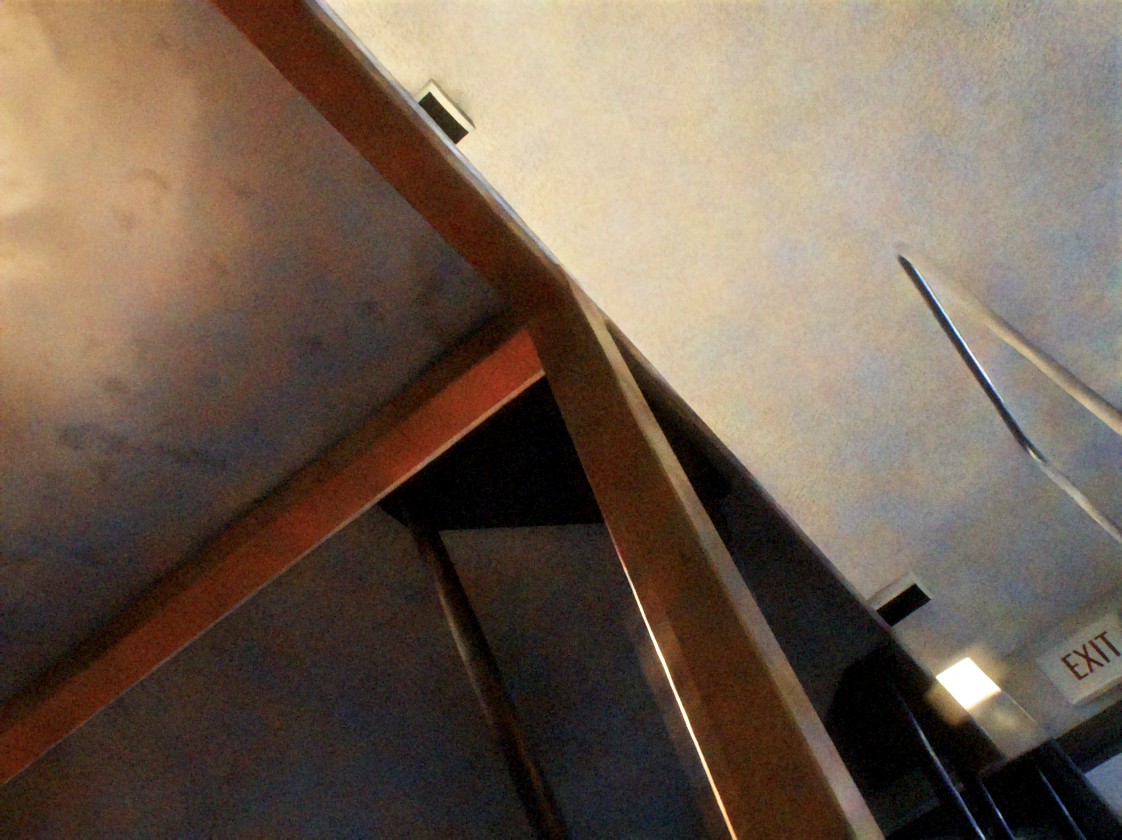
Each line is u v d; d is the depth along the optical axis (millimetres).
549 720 986
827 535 3359
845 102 2504
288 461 721
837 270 2775
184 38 557
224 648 838
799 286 2776
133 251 614
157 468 700
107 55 553
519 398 760
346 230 635
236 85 575
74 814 902
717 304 2747
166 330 646
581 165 2432
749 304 2771
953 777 1152
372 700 913
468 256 623
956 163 2674
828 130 2535
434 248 655
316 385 692
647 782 1077
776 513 851
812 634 1004
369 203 629
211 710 873
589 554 876
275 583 812
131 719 857
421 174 587
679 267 2654
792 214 2644
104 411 668
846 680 1048
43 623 751
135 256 616
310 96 550
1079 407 3284
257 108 584
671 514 468
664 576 447
